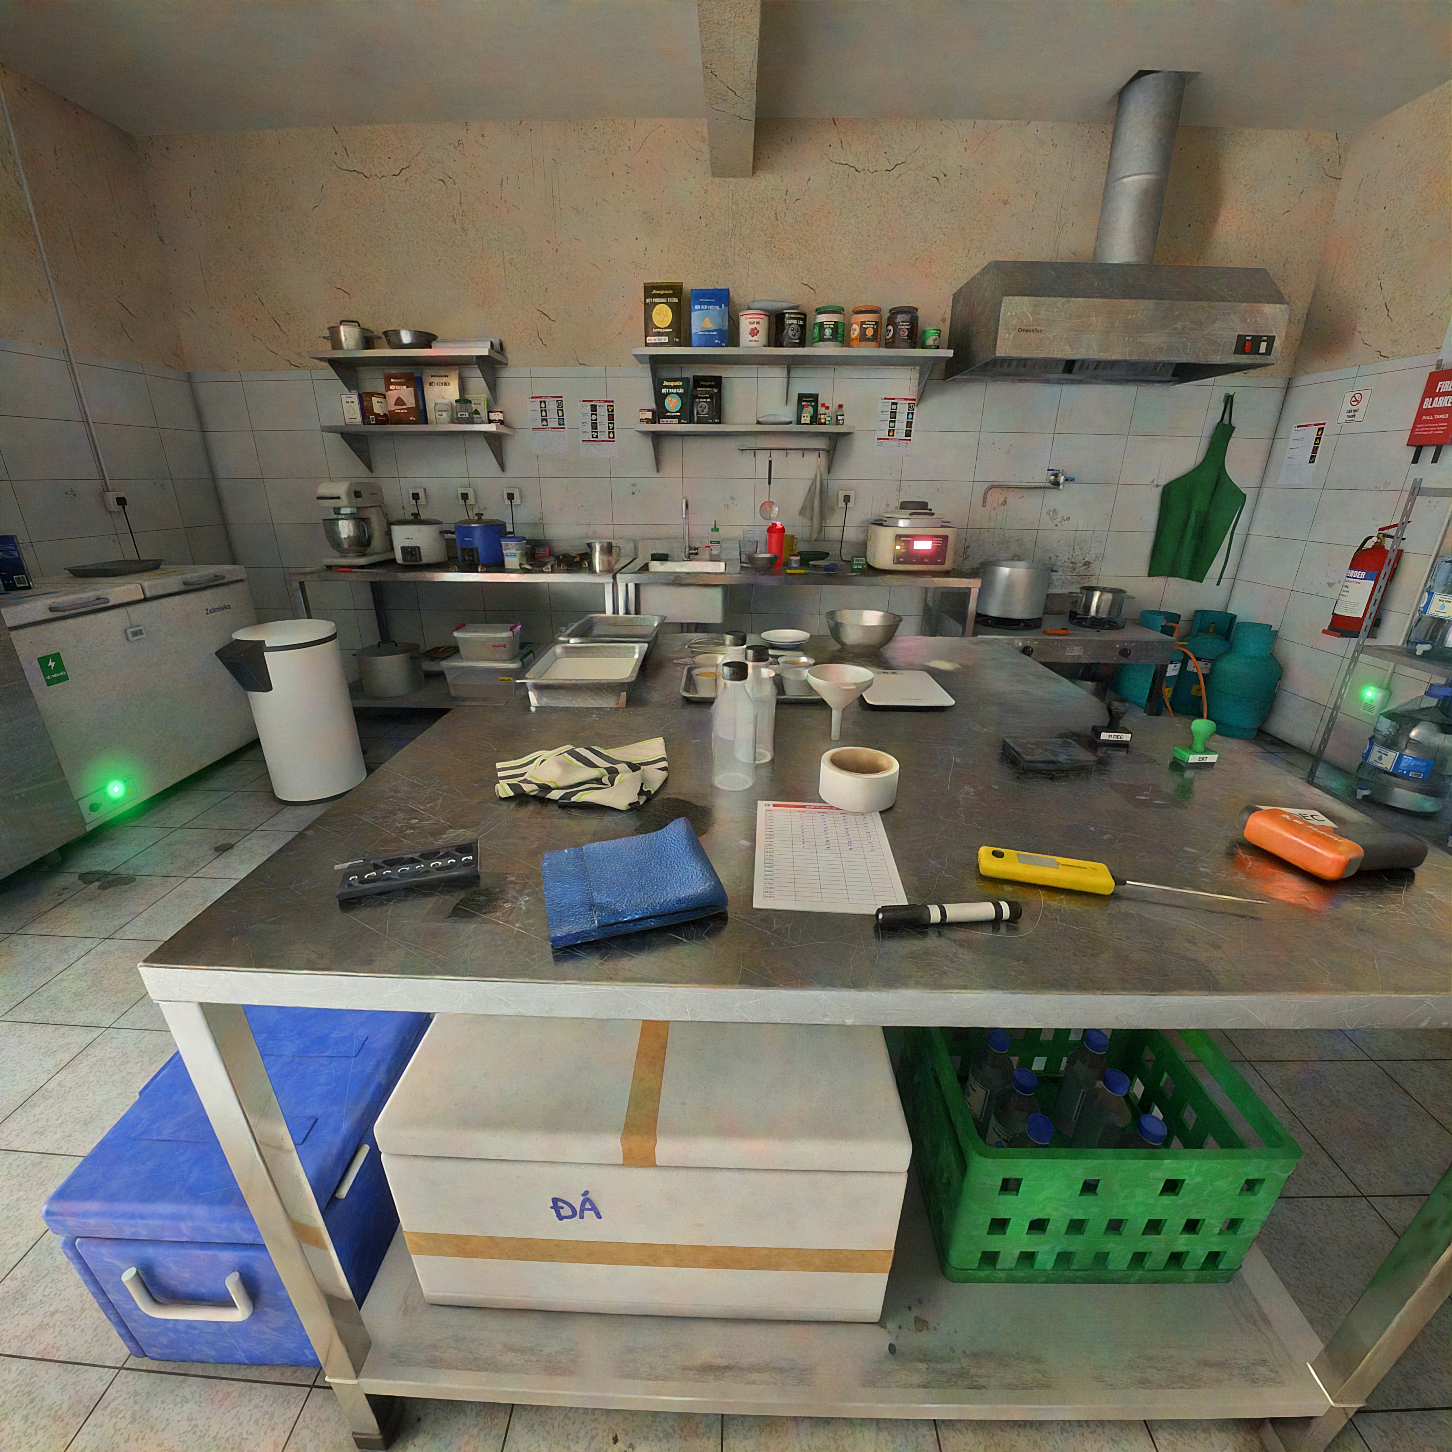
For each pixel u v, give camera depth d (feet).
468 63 8.019
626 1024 2.740
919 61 7.936
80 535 8.958
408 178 9.663
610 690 3.790
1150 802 2.568
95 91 8.315
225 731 9.066
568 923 1.804
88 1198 2.489
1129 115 8.274
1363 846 2.042
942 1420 2.750
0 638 5.835
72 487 8.816
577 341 10.443
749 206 9.703
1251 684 10.120
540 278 10.124
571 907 1.876
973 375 10.231
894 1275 2.813
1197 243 9.690
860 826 2.372
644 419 10.205
